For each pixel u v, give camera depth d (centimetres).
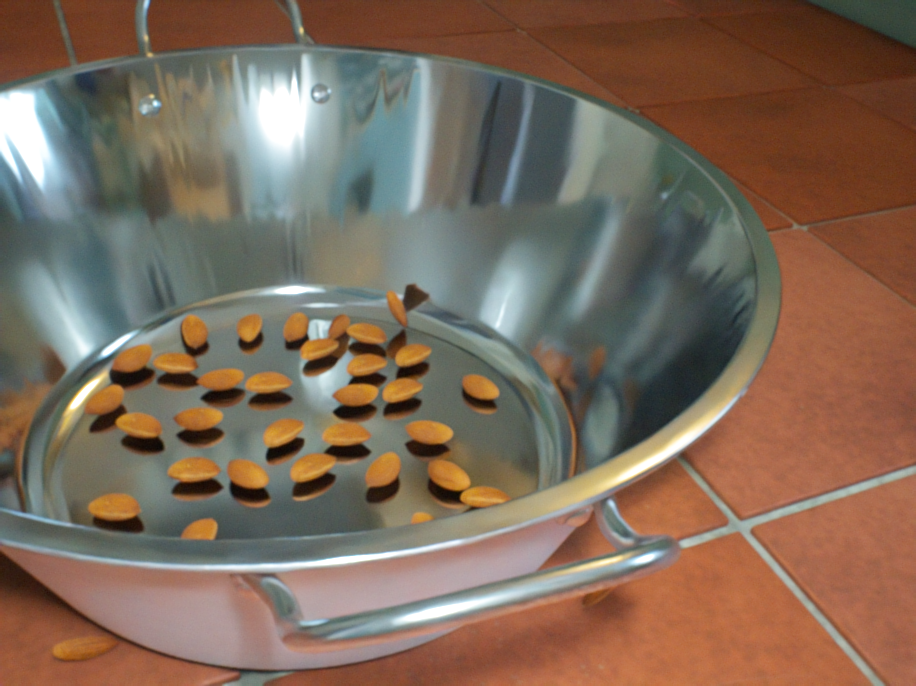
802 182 74.2
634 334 43.6
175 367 49.0
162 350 51.2
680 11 110.9
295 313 53.6
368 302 55.4
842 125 84.6
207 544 22.9
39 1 99.9
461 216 53.0
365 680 35.6
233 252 53.7
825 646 38.1
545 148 49.9
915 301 60.6
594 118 48.0
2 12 96.3
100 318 49.3
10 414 43.0
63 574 28.3
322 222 54.5
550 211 49.9
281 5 104.7
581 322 47.8
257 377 48.4
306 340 52.9
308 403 48.5
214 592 26.8
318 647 18.6
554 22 104.3
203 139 51.7
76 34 92.1
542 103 49.9
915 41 104.9
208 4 102.3
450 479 43.3
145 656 35.9
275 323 54.1
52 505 41.6
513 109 50.8
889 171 77.0
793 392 51.9
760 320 32.5
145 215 50.7
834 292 60.8
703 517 43.7
